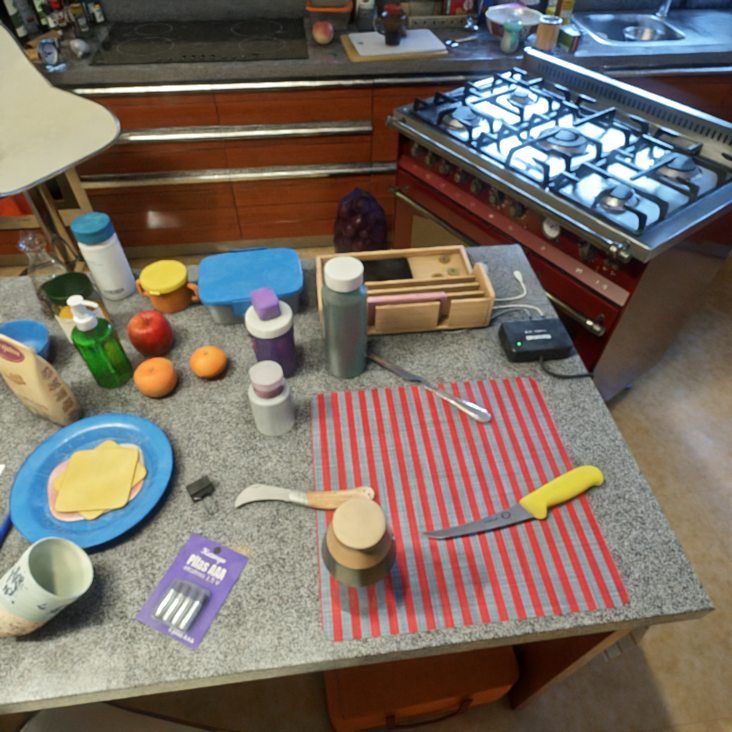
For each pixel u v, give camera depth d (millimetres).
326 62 1940
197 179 2203
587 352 1444
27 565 548
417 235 1844
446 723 1296
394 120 1559
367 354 899
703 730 1293
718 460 1813
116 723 726
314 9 2122
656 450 1837
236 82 1955
